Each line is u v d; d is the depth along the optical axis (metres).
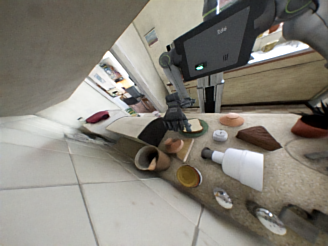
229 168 0.208
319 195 0.179
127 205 0.114
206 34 0.372
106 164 0.232
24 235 0.053
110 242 0.067
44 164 0.128
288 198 0.190
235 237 0.140
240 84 1.103
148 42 1.394
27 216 0.063
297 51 0.698
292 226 0.158
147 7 1.058
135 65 1.361
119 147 0.580
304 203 0.178
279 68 0.840
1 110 0.219
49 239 0.056
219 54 0.421
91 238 0.065
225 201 0.174
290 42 0.852
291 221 0.162
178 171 0.240
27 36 0.072
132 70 1.379
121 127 0.459
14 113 0.320
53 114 0.738
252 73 0.954
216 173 0.272
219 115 0.461
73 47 0.113
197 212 0.172
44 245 0.053
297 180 0.204
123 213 0.099
